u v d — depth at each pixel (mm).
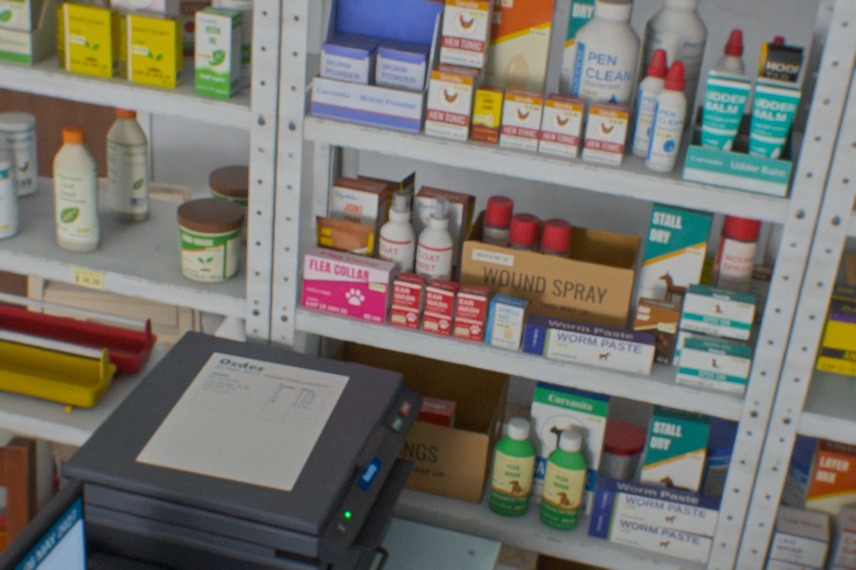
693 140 1805
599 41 1764
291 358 1957
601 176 1768
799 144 1919
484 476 2088
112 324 3595
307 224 3601
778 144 1705
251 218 1931
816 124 1661
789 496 2119
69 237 2083
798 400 1829
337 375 1924
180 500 1641
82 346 2327
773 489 1899
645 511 2001
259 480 1673
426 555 1997
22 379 2233
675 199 1754
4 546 1957
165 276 2044
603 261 2065
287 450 1739
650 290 1985
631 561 2019
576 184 1782
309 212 3584
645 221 3345
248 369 1917
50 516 1374
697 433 1987
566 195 3370
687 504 1985
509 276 1975
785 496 2130
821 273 1743
